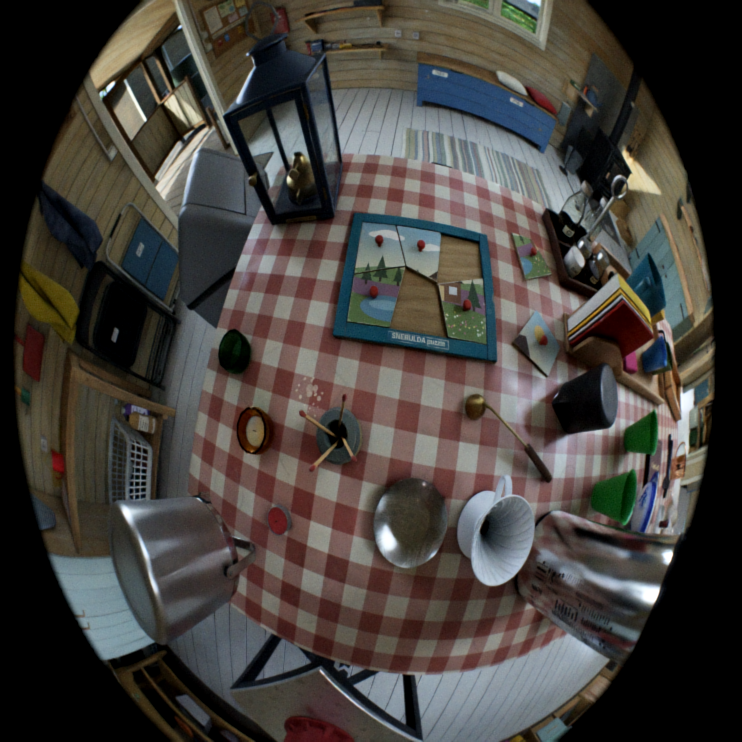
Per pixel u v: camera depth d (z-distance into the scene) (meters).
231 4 0.618
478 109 1.511
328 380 0.355
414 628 0.246
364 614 0.261
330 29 1.305
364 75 1.789
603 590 0.066
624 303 0.164
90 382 0.472
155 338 1.280
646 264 0.176
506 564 0.206
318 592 0.275
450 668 0.210
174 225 1.263
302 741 0.150
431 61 1.293
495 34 0.902
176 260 1.297
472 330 0.343
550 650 0.517
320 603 0.270
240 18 0.843
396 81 1.789
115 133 0.387
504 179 1.389
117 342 0.812
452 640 0.230
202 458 0.340
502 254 0.384
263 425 0.326
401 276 0.376
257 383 0.364
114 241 0.719
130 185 0.719
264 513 0.312
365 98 1.832
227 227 0.482
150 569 0.095
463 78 1.303
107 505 0.653
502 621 0.223
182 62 1.243
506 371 0.331
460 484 0.300
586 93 0.672
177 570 0.128
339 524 0.302
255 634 0.799
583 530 0.156
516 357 0.335
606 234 1.230
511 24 0.706
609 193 1.107
